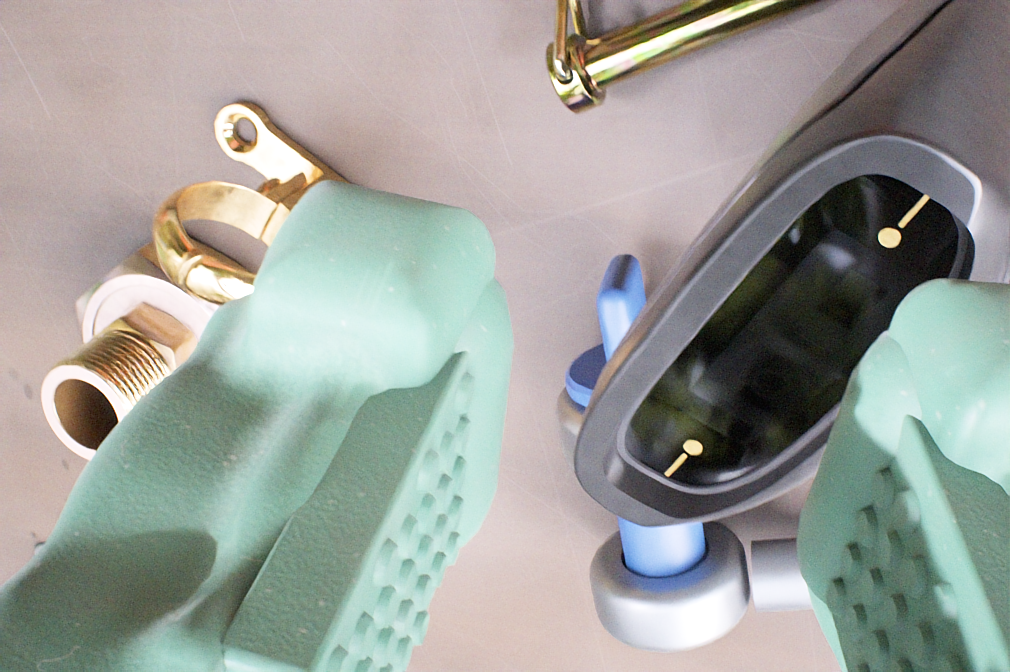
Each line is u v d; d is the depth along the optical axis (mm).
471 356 81
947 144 110
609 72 211
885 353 83
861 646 85
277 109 253
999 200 113
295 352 77
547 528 279
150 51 257
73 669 58
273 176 257
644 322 137
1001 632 64
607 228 240
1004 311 78
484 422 86
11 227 293
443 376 78
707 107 223
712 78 220
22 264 298
